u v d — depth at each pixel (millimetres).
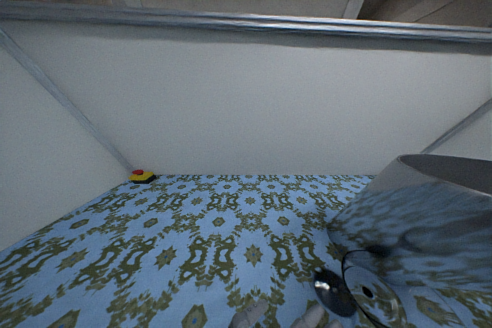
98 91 353
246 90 361
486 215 107
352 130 466
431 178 134
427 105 406
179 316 191
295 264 261
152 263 257
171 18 251
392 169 183
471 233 117
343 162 590
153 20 252
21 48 287
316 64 322
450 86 368
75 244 290
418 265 165
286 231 334
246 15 251
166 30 273
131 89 352
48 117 338
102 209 395
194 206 416
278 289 223
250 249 288
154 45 289
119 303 203
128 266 251
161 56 303
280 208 416
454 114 431
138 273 241
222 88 356
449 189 122
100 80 335
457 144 468
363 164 604
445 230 130
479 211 109
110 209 395
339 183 577
